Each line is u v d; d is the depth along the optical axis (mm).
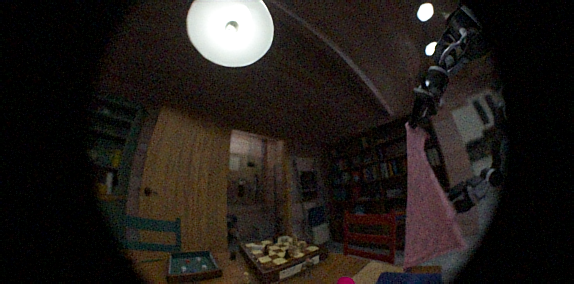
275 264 367
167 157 974
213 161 1392
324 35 1479
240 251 503
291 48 1621
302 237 1883
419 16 1597
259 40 564
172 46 997
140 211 611
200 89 1490
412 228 172
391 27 1780
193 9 332
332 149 2581
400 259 948
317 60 1867
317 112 2570
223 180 1424
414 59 2548
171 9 734
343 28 1620
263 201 2967
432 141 1391
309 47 1690
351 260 418
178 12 797
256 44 584
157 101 1168
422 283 155
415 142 202
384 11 1531
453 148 1129
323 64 1945
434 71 182
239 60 651
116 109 751
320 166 2742
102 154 558
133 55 774
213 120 1522
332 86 2290
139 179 827
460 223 793
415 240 154
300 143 2590
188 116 1257
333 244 1799
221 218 1235
